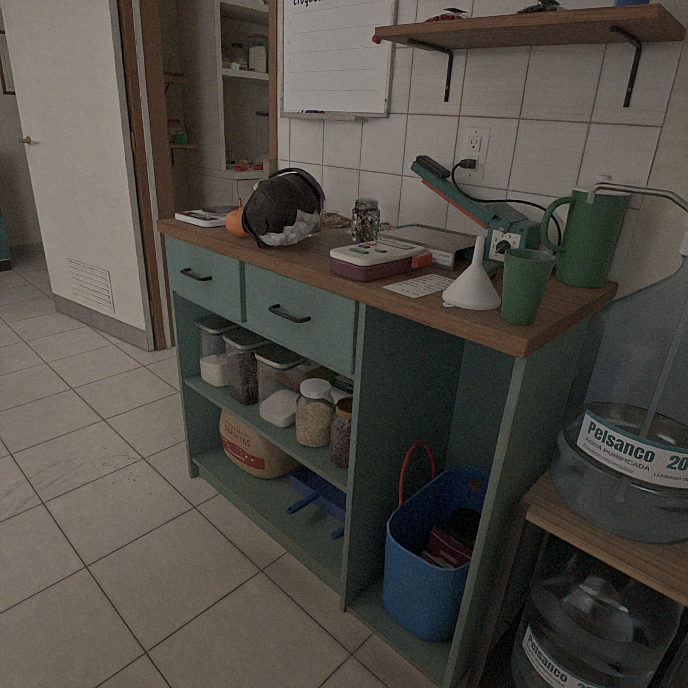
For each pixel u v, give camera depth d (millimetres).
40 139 2554
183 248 1312
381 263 926
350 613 1278
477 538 890
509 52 1022
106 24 1996
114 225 2412
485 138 1109
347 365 992
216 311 1318
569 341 869
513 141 1069
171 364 2506
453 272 1007
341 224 1371
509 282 730
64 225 2685
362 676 1128
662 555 781
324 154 1455
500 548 982
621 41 871
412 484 1331
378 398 1062
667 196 729
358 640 1210
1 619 1197
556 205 917
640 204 936
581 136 974
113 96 2113
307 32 1362
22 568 1340
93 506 1575
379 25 1203
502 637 1210
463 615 970
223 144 2748
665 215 915
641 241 956
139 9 2024
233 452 1615
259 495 1540
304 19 1357
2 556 1372
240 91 3112
